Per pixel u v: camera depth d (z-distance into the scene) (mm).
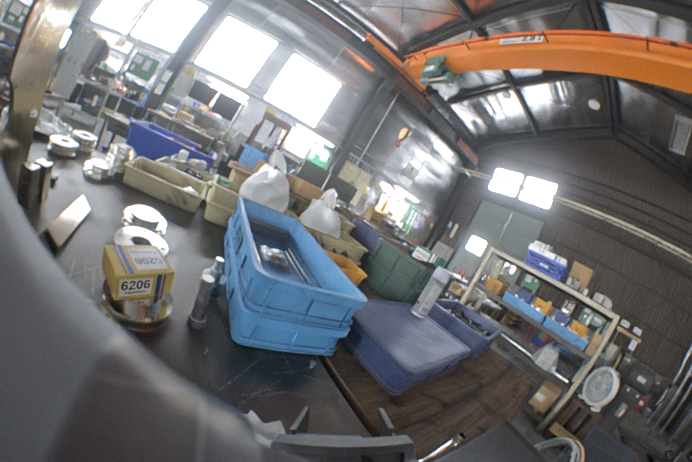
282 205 1234
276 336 495
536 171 8208
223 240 906
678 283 2808
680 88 1061
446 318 1106
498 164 9649
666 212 3590
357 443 131
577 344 1495
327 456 120
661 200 3803
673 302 2782
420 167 9447
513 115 8096
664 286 3235
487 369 960
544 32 2870
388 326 728
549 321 1809
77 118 2313
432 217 10715
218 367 365
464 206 10507
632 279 4253
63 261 248
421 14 5448
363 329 636
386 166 8689
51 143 400
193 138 5405
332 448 124
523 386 897
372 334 620
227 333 468
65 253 265
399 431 419
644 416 2030
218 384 328
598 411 1060
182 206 913
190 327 410
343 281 668
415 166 9312
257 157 2047
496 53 4078
